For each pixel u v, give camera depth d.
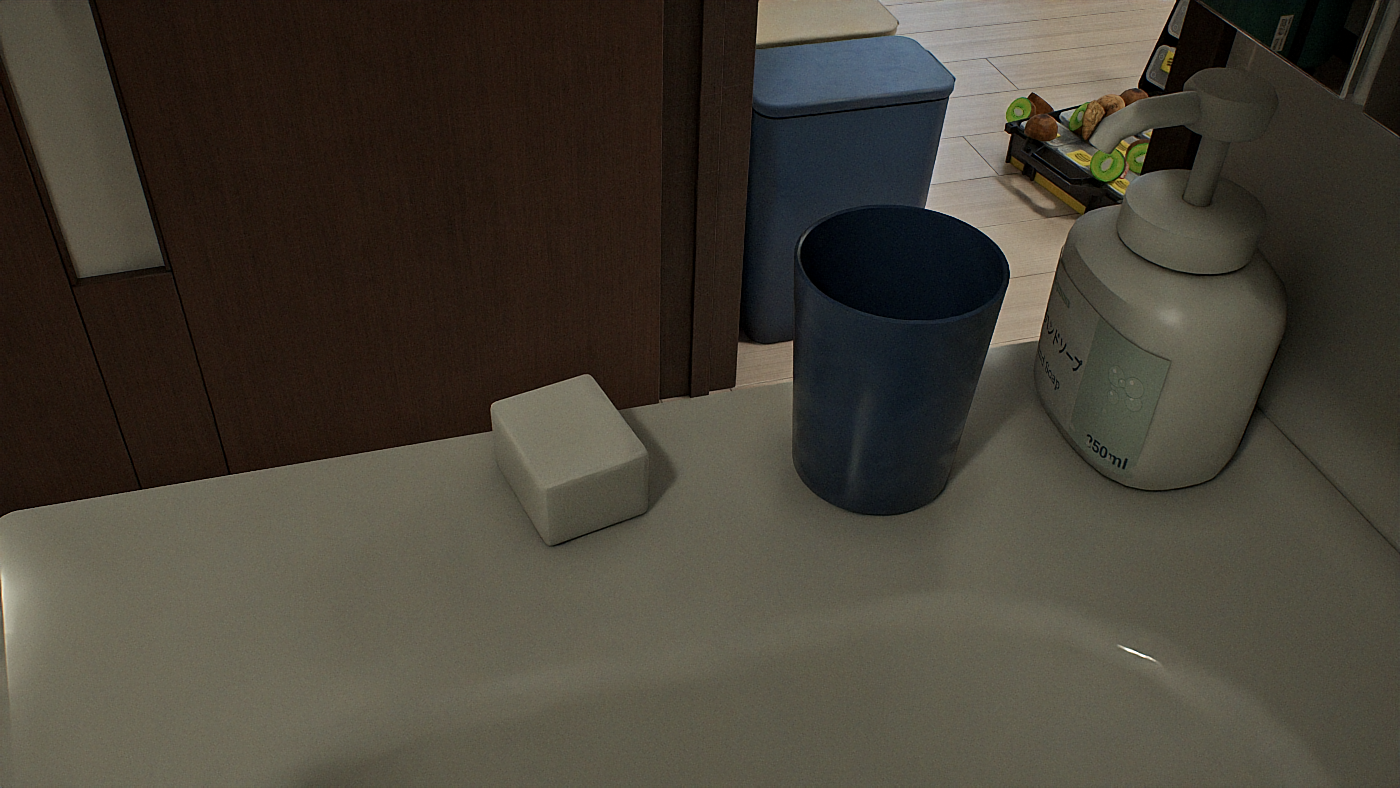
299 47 1.237
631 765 0.410
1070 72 2.564
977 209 2.147
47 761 0.366
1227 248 0.414
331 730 0.377
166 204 1.293
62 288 1.315
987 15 2.775
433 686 0.389
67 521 0.439
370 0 1.230
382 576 0.423
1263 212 0.424
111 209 1.294
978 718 0.435
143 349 1.388
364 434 1.556
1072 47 2.657
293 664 0.394
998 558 0.435
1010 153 2.256
